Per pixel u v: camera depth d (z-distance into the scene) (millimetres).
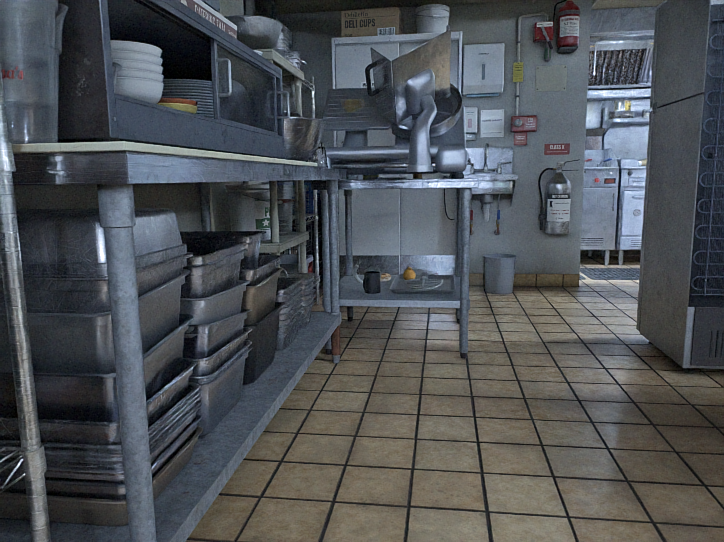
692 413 2075
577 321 3405
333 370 2610
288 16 4449
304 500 1557
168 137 1137
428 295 2826
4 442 1018
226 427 1458
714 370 2523
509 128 4346
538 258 4464
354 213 4148
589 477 1648
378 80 2641
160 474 1099
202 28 1293
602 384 2376
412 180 2606
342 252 4205
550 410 2121
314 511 1500
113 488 1014
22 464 827
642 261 2956
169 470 1154
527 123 4270
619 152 5902
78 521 1045
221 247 1606
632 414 2075
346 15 4030
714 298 2391
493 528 1416
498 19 4239
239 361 1550
